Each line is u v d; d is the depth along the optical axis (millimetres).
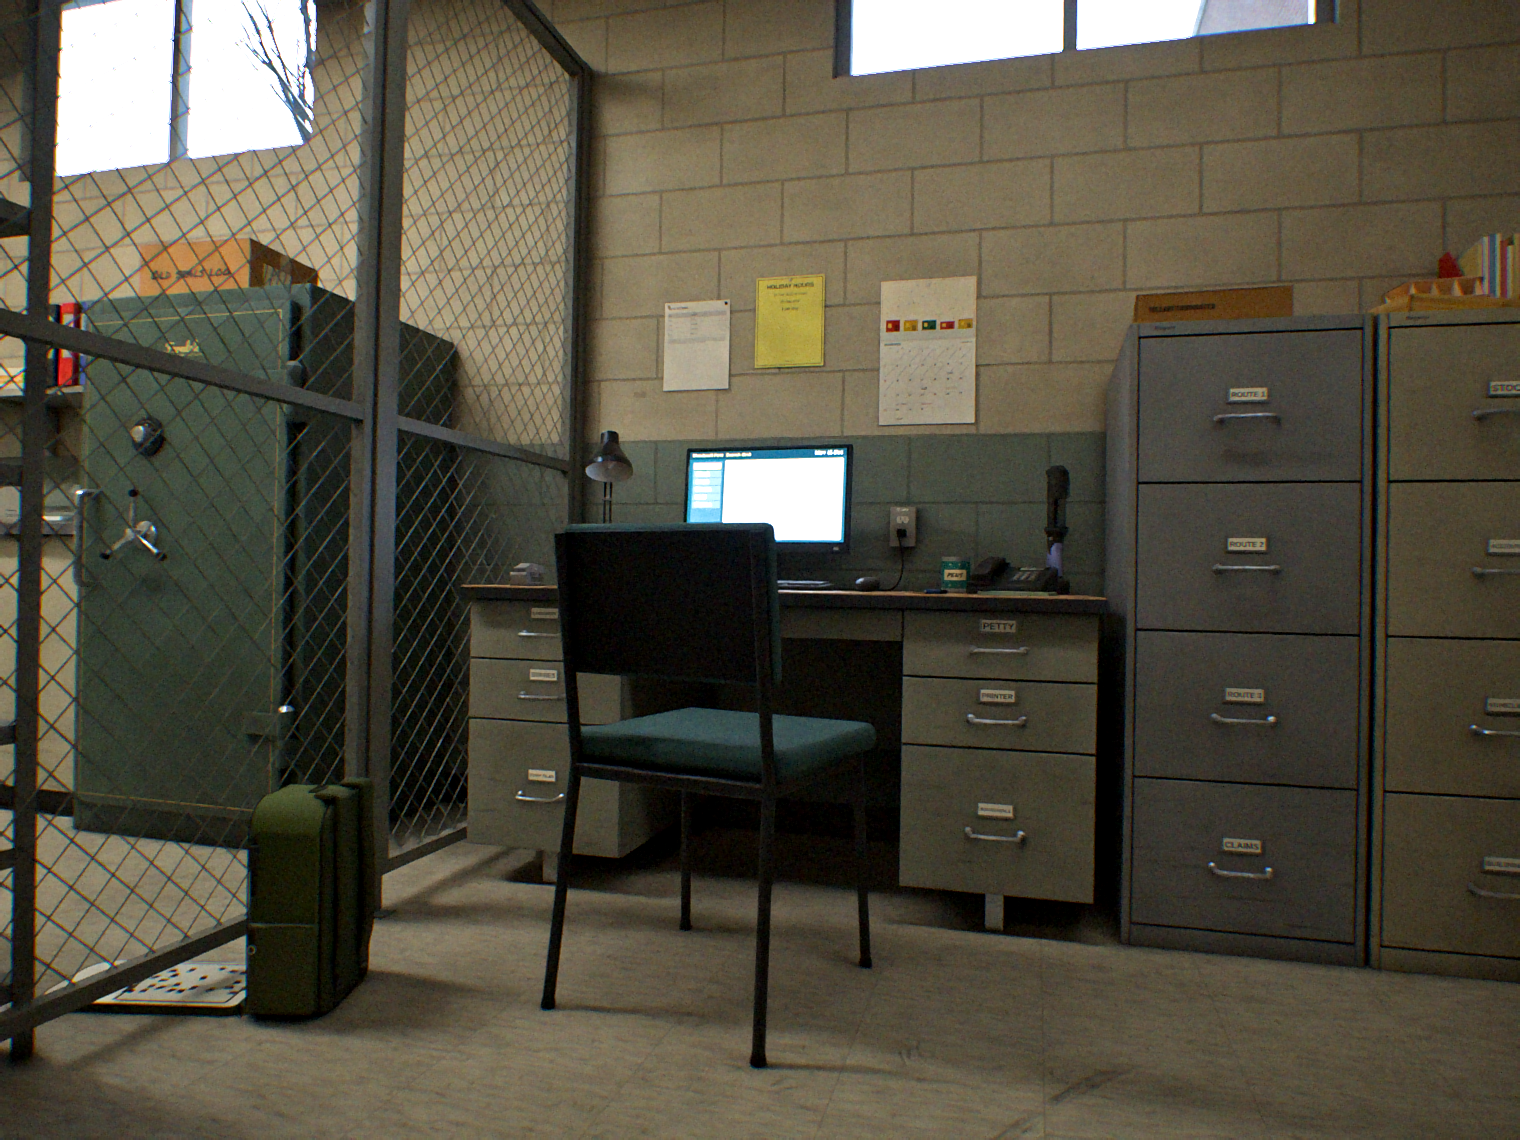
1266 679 2020
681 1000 1772
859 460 2948
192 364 1704
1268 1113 1410
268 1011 1642
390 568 2245
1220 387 2051
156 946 1965
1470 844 1917
